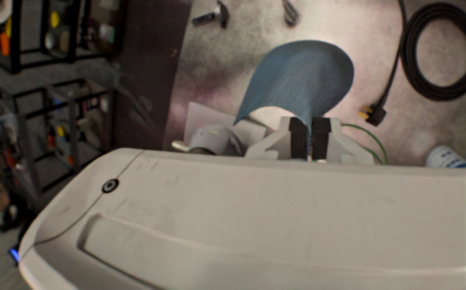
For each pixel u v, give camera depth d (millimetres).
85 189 79
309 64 160
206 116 487
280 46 289
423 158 368
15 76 2337
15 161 1180
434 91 313
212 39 429
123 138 1895
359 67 358
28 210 3830
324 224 53
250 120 469
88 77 1627
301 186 65
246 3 380
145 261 55
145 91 1621
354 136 407
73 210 70
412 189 53
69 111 1247
